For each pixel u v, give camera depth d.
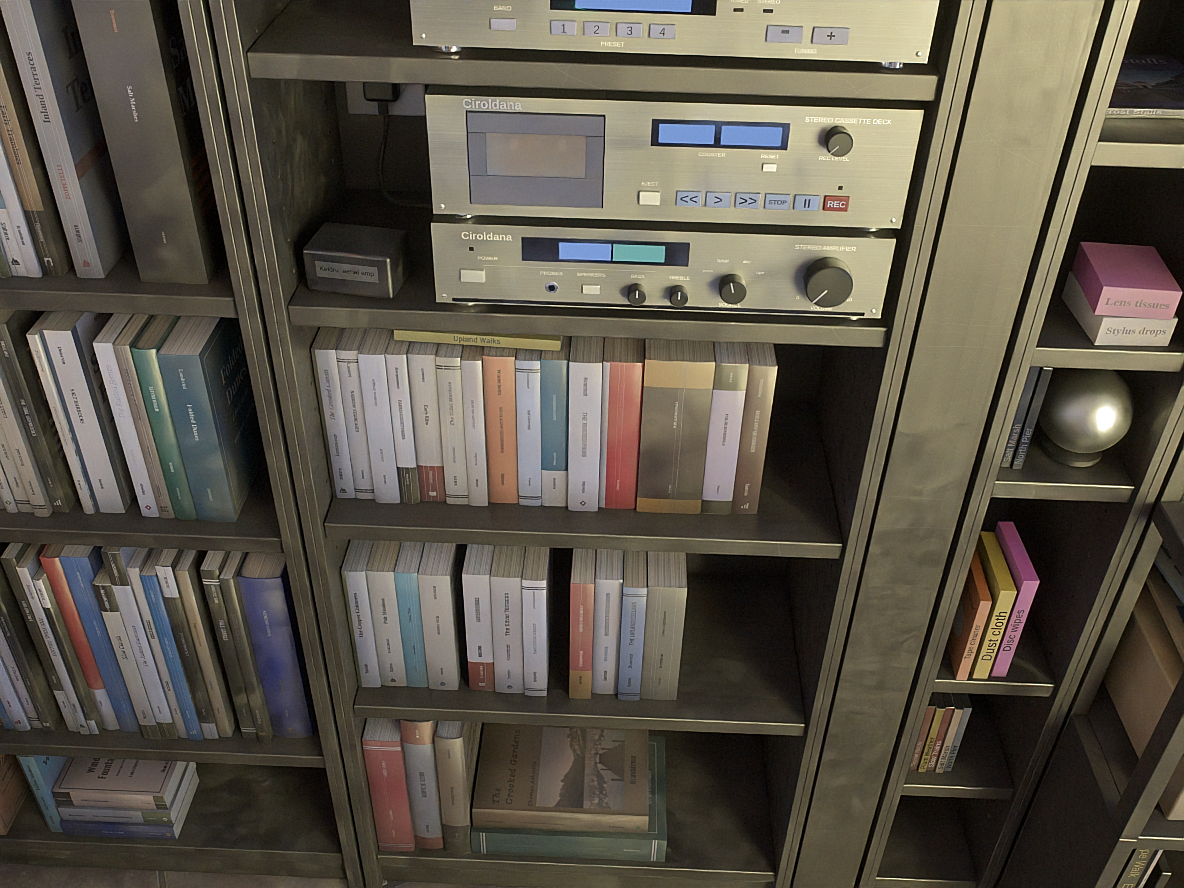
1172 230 1.091
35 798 1.560
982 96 0.908
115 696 1.441
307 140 1.102
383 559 1.320
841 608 1.253
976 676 1.330
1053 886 1.376
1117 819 1.213
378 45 0.932
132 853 1.603
